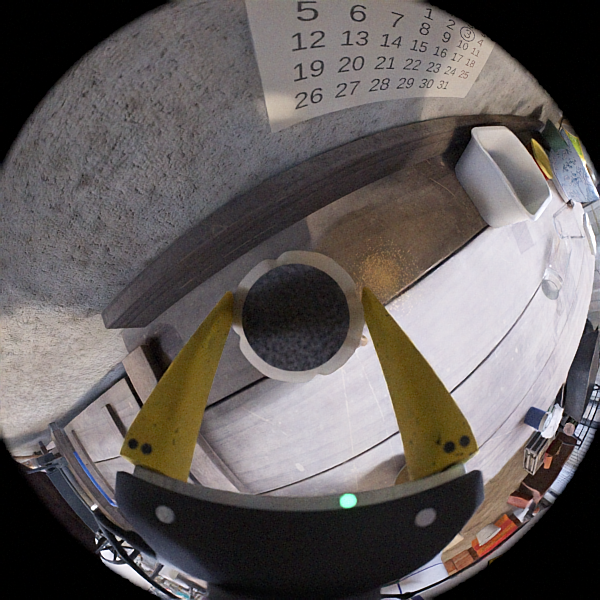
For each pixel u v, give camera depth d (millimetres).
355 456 217
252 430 222
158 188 109
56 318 117
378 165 192
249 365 227
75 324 149
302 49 57
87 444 316
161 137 77
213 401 227
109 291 159
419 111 146
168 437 60
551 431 503
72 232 80
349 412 218
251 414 223
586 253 184
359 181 210
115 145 61
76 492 227
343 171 174
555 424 520
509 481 807
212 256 192
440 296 219
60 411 300
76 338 168
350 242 228
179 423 68
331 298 131
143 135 68
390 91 106
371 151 162
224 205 170
